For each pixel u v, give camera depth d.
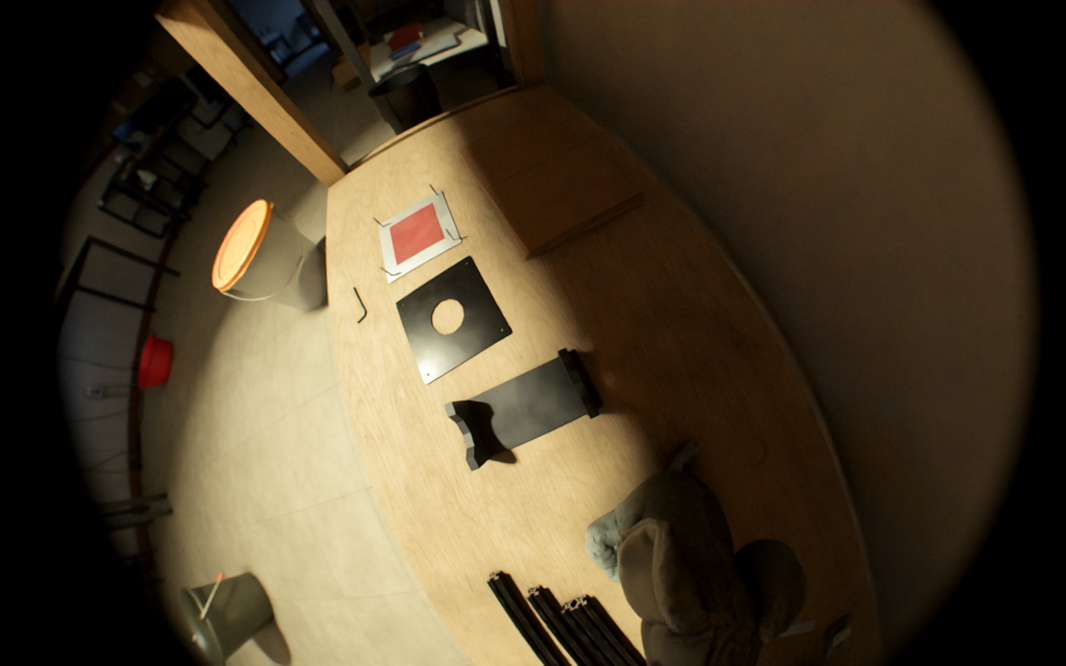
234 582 0.280
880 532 0.172
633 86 0.375
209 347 0.652
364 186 0.493
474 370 0.344
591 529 0.241
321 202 0.793
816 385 0.300
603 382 0.326
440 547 0.268
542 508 0.282
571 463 0.298
